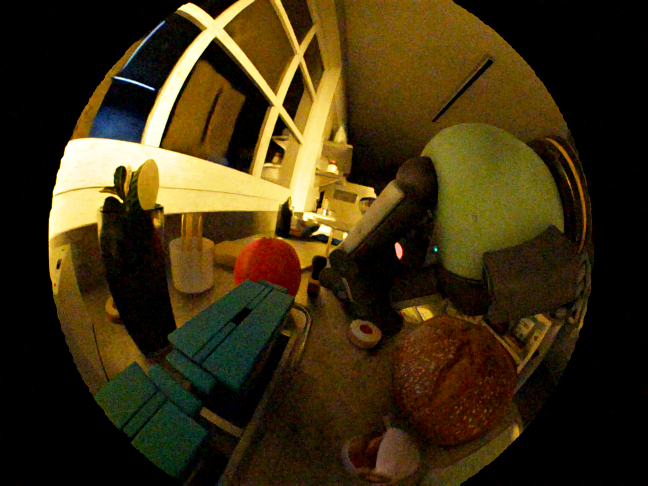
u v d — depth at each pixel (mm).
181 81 161
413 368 104
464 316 1233
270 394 63
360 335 189
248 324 64
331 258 80
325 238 875
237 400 52
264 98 541
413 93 1229
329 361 156
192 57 130
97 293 66
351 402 106
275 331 67
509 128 697
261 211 614
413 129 2030
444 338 116
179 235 261
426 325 154
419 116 1629
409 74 950
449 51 390
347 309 275
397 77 1072
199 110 290
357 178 6570
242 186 634
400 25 361
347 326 228
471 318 1129
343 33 597
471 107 899
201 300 186
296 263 213
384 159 3885
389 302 95
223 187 519
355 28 544
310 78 822
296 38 422
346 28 563
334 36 575
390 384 128
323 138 1239
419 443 51
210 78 248
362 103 1823
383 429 67
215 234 384
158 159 226
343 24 496
